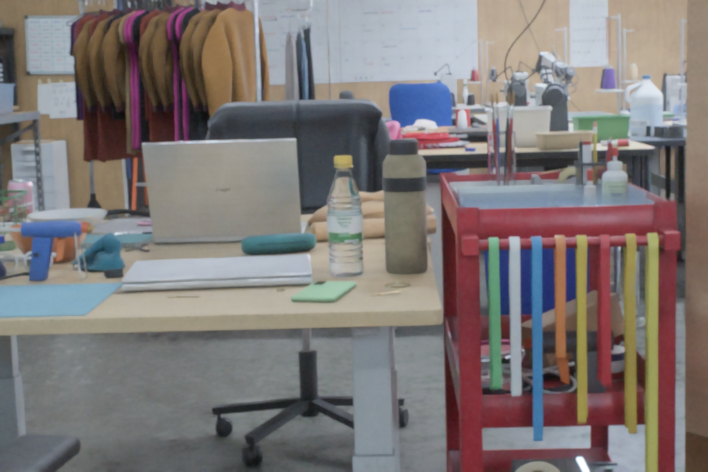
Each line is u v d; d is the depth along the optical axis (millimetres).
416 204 2285
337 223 2277
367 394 2346
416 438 3802
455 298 2938
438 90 8184
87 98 8444
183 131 8116
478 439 2238
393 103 8323
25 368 4883
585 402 2162
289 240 2595
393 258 2302
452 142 5641
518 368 2156
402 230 2287
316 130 3976
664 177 7975
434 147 5594
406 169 2271
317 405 3757
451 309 2941
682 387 4298
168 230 2795
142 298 2135
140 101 8258
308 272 2209
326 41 11729
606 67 6003
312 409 3792
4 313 2025
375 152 4008
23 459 1420
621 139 5658
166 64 8084
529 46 11687
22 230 2337
